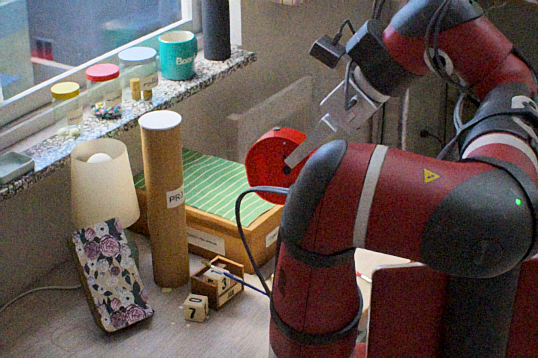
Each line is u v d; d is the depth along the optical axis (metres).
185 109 2.061
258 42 2.255
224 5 2.040
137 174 1.919
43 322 1.628
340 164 0.839
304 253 0.883
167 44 1.946
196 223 1.787
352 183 0.831
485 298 0.967
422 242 0.820
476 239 0.801
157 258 1.705
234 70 2.086
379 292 1.019
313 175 0.848
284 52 2.378
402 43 1.174
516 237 0.804
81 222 1.657
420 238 0.822
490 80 1.154
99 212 1.638
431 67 1.170
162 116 1.610
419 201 0.817
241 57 2.117
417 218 0.817
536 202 0.828
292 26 2.379
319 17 2.494
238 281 1.652
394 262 1.804
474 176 0.822
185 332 1.606
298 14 2.390
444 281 1.017
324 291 0.931
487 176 0.825
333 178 0.838
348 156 0.843
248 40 2.213
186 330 1.611
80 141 1.717
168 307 1.674
